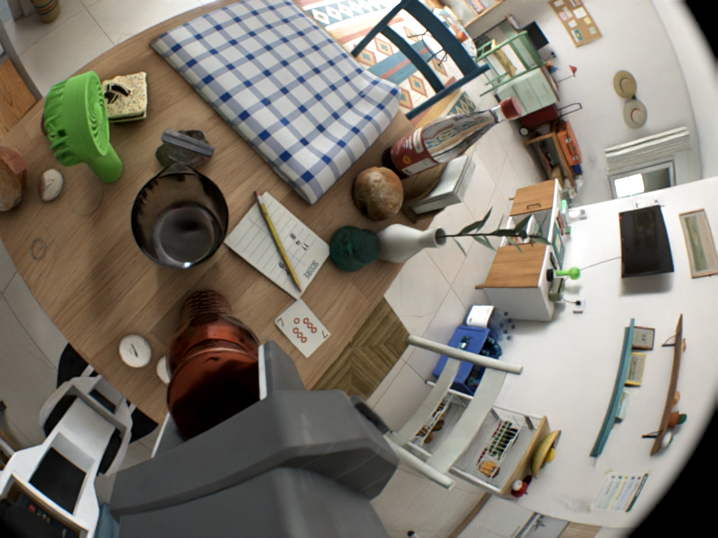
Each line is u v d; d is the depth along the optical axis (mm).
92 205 303
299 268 427
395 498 1291
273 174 434
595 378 801
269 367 106
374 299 488
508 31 2043
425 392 1479
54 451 192
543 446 644
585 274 1320
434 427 1294
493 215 2029
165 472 53
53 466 160
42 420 228
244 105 407
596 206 1548
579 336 1081
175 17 377
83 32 810
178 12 1076
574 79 1857
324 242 452
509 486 599
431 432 1296
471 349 1416
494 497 1684
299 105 457
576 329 1133
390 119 523
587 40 1371
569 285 1396
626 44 946
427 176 523
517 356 1384
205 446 60
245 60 421
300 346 415
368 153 526
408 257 440
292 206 442
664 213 808
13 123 378
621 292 960
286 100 447
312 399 70
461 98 2088
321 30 505
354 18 1645
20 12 475
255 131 411
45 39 681
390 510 1260
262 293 402
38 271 249
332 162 450
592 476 381
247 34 429
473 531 1408
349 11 1639
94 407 380
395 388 1380
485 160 2098
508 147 2415
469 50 1578
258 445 54
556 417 848
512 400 1169
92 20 829
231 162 406
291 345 410
